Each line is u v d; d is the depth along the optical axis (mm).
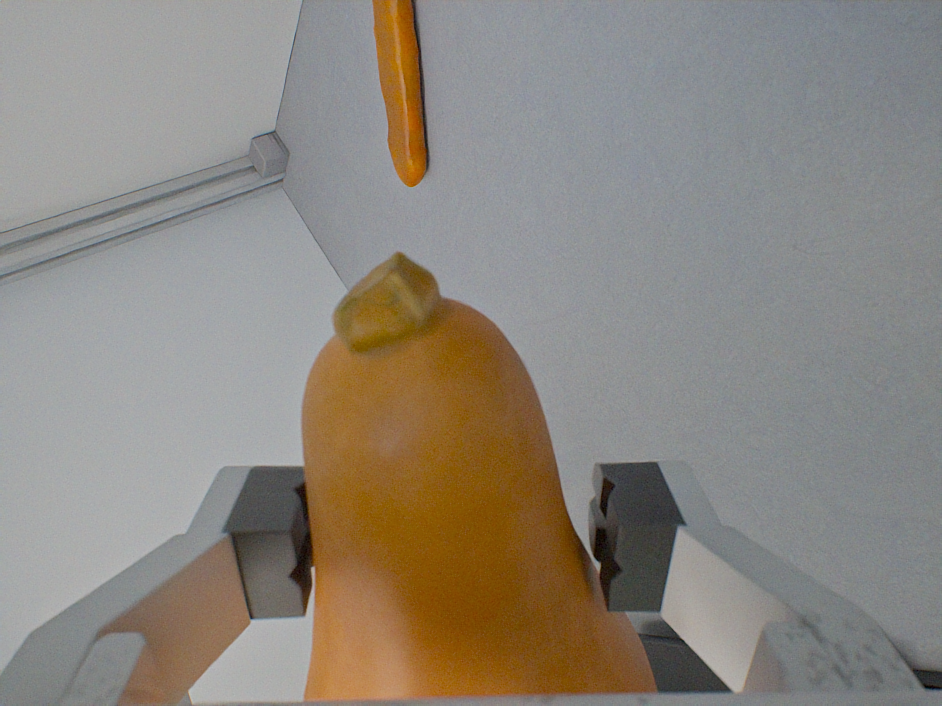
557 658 90
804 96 334
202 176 815
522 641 85
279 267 861
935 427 361
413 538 75
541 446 82
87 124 630
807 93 332
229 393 785
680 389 496
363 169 708
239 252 845
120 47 568
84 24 526
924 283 332
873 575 439
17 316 720
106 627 73
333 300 877
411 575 77
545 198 512
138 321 769
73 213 739
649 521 91
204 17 592
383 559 77
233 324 813
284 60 715
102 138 660
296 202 886
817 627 73
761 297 406
